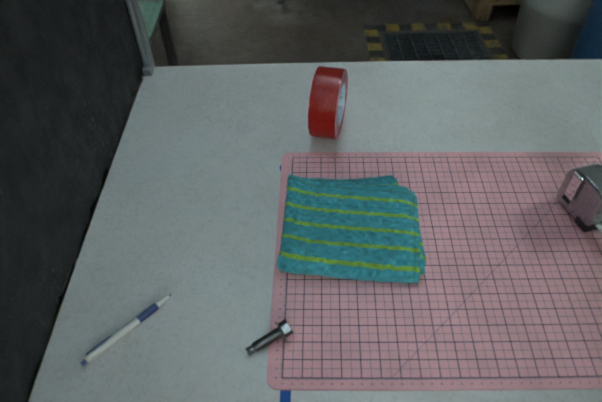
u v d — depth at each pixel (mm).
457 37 2678
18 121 648
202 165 935
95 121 885
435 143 962
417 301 729
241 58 2552
